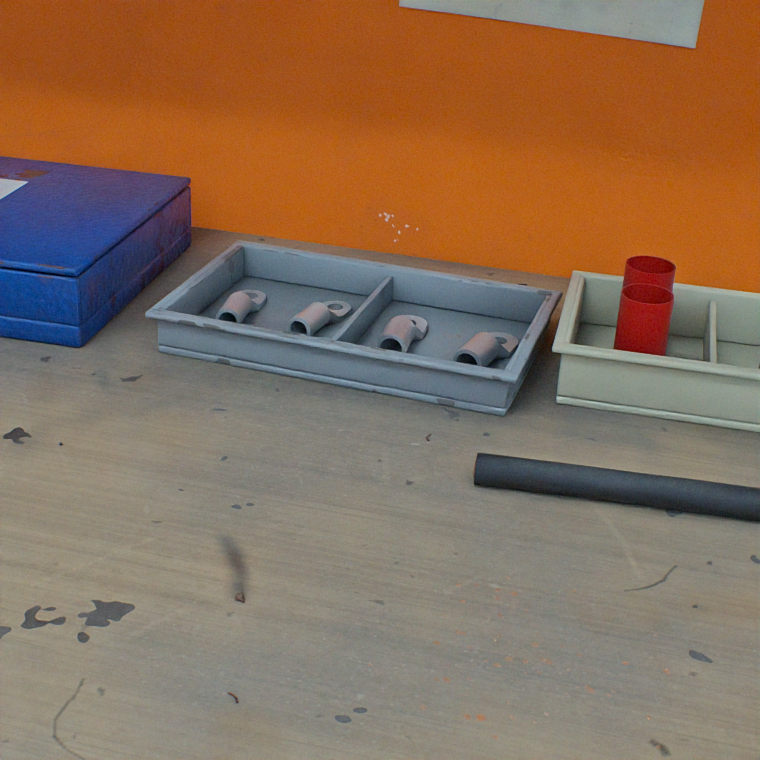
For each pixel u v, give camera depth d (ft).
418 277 2.163
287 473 1.691
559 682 1.333
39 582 1.449
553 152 2.328
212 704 1.279
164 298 2.014
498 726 1.269
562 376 1.883
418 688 1.315
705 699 1.318
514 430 1.826
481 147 2.359
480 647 1.380
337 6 2.318
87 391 1.875
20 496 1.610
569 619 1.432
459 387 1.862
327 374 1.922
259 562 1.505
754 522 1.632
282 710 1.276
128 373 1.934
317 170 2.462
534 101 2.297
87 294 1.994
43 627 1.376
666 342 1.900
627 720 1.284
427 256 2.478
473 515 1.618
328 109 2.405
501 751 1.237
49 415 1.804
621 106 2.261
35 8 2.473
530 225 2.397
